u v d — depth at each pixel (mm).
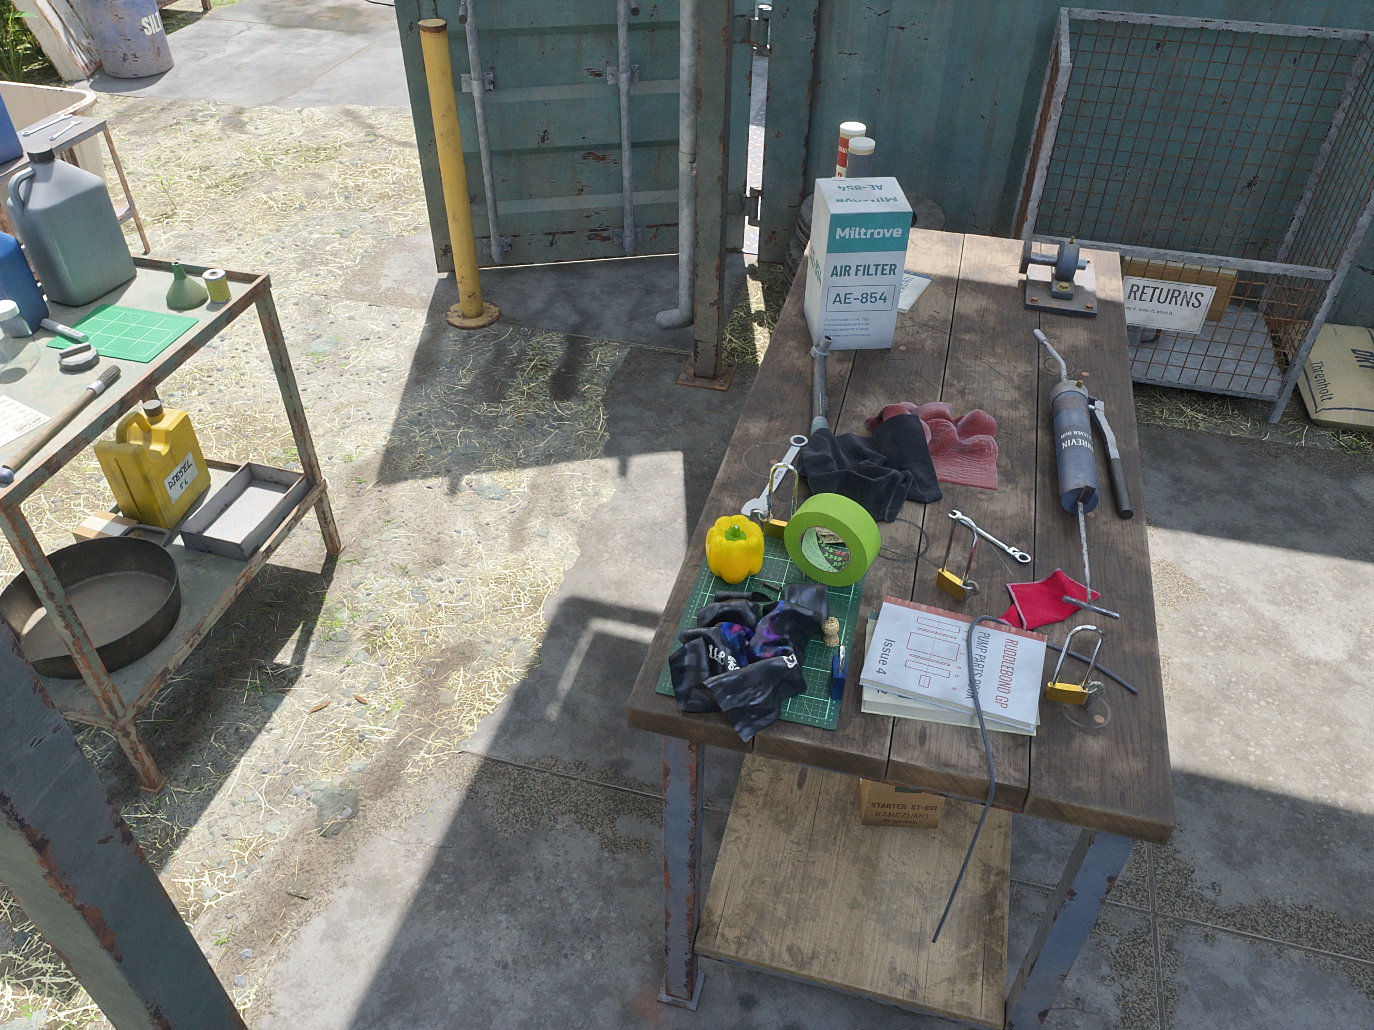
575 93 3701
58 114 3891
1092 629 1287
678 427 3300
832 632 1424
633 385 3477
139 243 4241
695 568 1566
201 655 2576
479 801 2260
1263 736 2404
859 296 1958
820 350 1988
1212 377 3363
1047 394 1922
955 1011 1708
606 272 4070
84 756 917
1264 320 3637
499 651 2584
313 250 4205
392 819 2225
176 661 2263
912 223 3698
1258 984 1968
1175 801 2271
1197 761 2351
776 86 3703
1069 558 1588
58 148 3678
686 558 1582
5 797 838
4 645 811
